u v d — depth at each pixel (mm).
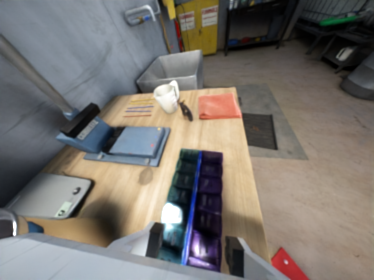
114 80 572
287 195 891
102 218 221
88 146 287
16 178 291
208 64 2829
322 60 2041
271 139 1208
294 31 2729
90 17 451
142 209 219
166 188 236
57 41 359
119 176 273
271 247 734
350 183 871
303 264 670
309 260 676
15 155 289
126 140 296
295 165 1018
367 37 1430
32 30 309
